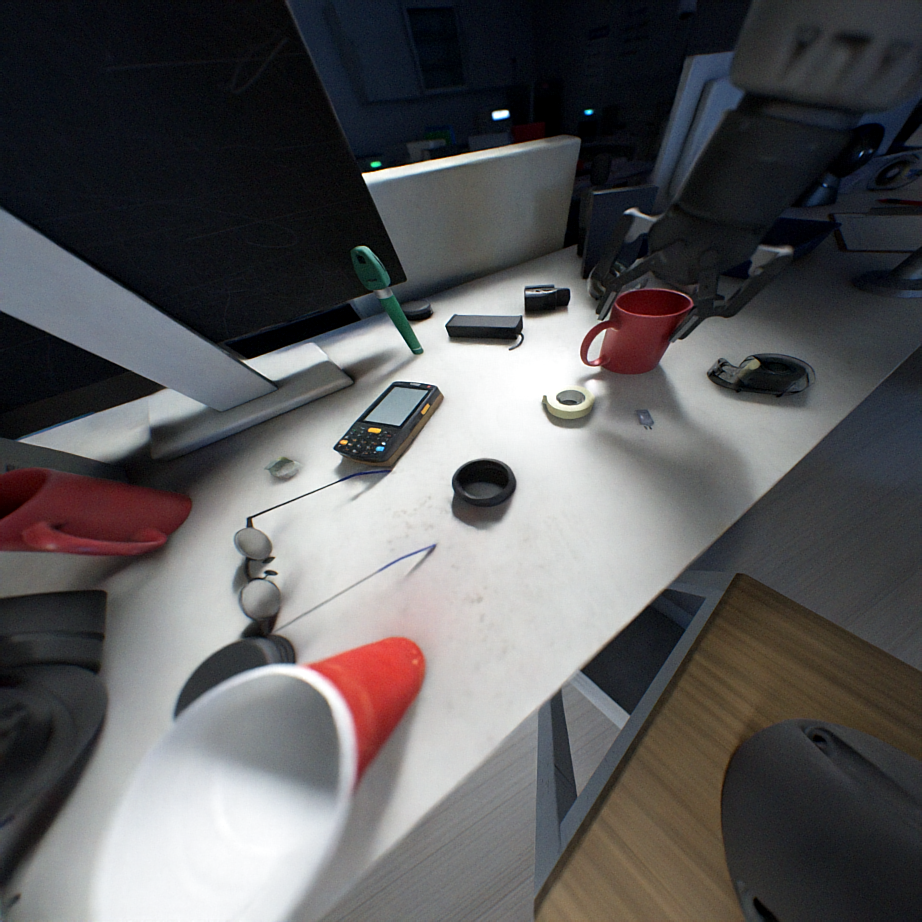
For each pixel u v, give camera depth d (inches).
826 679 11.29
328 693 3.97
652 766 10.27
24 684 5.98
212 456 12.89
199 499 11.35
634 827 9.46
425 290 22.28
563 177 21.12
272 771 4.72
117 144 7.49
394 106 126.71
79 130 7.06
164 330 10.54
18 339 9.16
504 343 16.72
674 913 8.41
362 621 7.98
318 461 12.07
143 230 8.84
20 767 5.31
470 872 26.64
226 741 4.46
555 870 9.28
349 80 114.53
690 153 29.98
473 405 13.43
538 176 19.98
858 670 11.37
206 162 8.50
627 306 12.69
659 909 8.47
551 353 15.60
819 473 49.15
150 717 7.05
